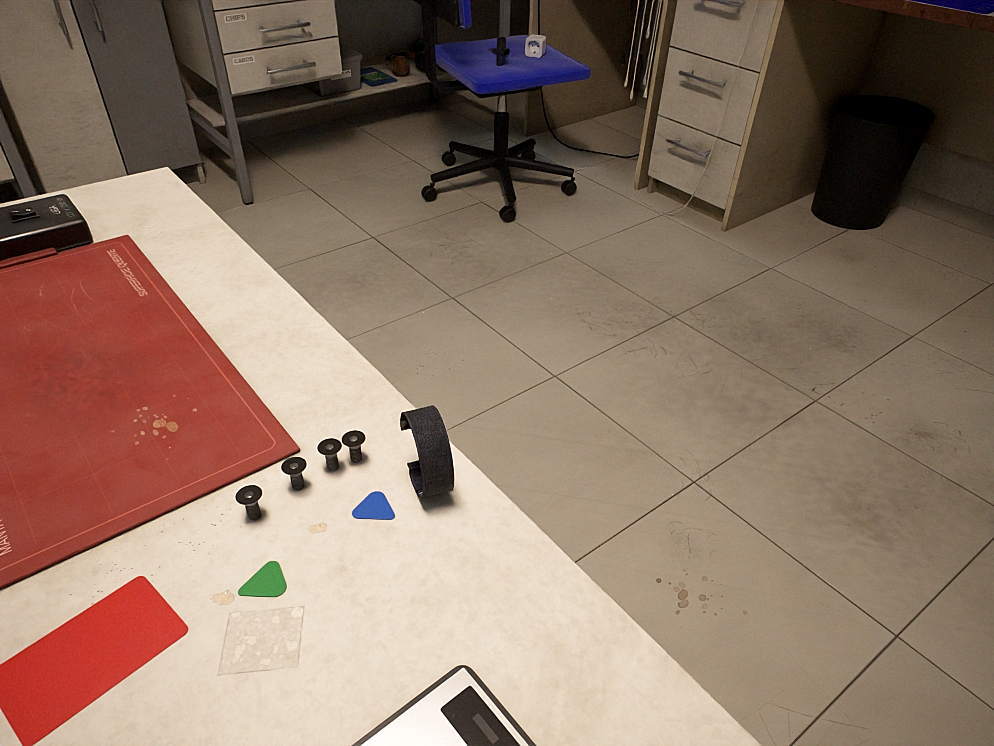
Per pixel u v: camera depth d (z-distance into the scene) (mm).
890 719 1182
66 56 2218
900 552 1438
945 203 2515
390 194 2646
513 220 2506
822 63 2293
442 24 3288
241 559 434
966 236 2454
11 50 2133
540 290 2160
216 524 454
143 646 390
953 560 1427
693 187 2495
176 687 373
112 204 789
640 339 1975
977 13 1661
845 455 1644
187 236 738
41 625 400
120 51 2296
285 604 411
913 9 1754
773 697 1205
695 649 1268
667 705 370
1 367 565
